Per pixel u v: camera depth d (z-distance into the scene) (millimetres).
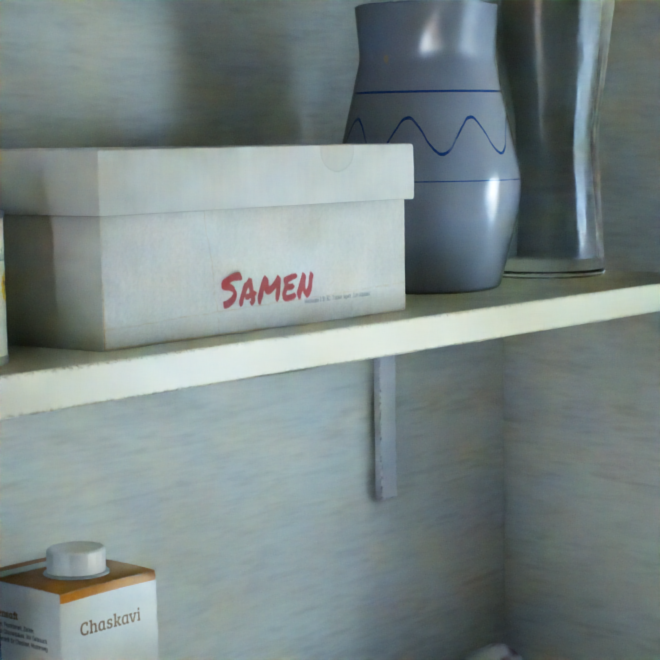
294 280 1043
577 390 1525
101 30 1184
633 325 1488
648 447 1491
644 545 1503
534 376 1548
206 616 1294
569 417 1532
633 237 1480
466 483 1533
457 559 1529
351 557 1418
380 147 1092
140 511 1237
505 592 1588
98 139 1187
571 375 1527
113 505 1217
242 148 995
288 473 1354
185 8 1242
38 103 1146
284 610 1360
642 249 1476
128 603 1044
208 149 974
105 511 1211
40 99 1147
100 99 1186
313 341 1012
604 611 1531
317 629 1391
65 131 1165
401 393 1456
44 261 946
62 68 1160
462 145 1217
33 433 1159
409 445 1468
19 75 1133
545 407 1545
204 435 1281
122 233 933
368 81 1237
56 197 930
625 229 1484
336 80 1371
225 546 1305
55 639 1012
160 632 1259
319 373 1375
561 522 1547
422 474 1484
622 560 1516
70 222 933
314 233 1055
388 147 1098
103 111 1189
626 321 1492
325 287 1065
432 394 1488
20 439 1151
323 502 1388
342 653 1417
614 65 1475
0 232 878
